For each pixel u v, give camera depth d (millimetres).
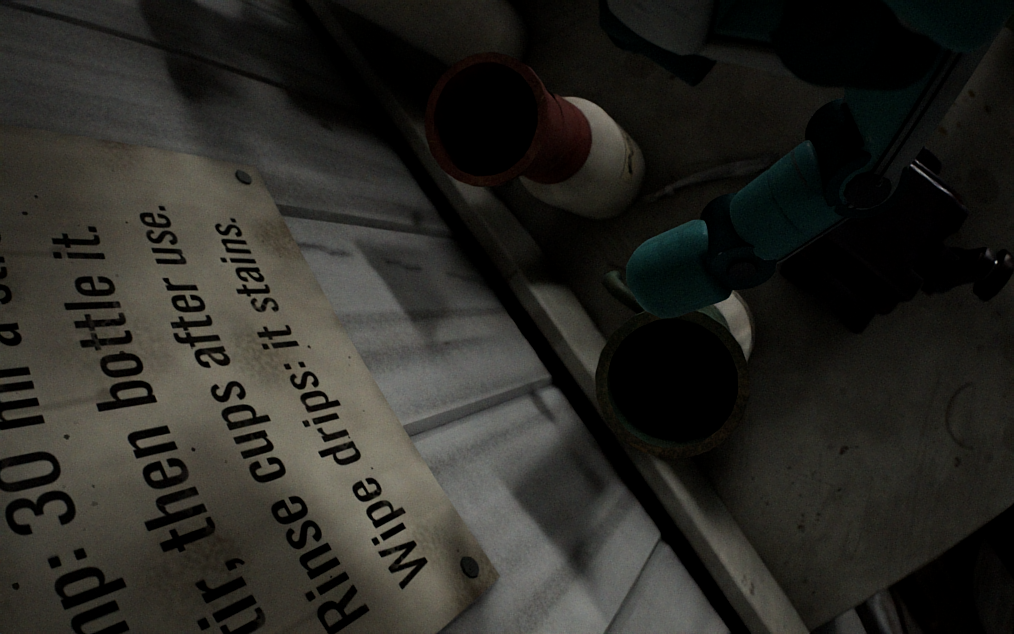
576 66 408
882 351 331
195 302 171
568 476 295
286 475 159
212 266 187
